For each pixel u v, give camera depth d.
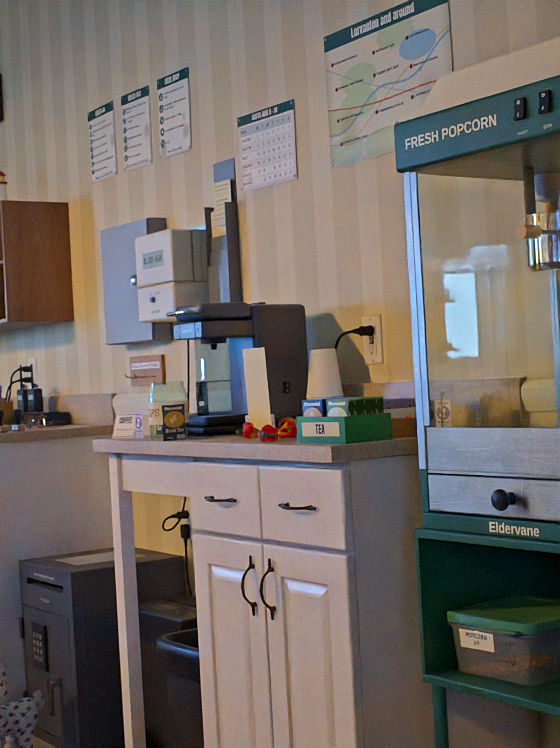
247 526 2.492
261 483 2.444
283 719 2.415
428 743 2.325
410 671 2.306
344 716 2.252
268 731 2.460
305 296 3.095
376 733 2.255
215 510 2.590
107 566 3.474
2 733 3.299
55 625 3.496
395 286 2.811
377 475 2.278
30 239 4.103
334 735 2.289
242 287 3.328
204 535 2.636
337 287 2.987
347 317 2.960
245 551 2.502
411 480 2.324
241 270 3.329
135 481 2.907
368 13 2.849
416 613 2.319
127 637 2.957
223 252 3.340
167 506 3.711
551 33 2.397
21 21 4.449
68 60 4.144
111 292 3.808
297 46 3.081
